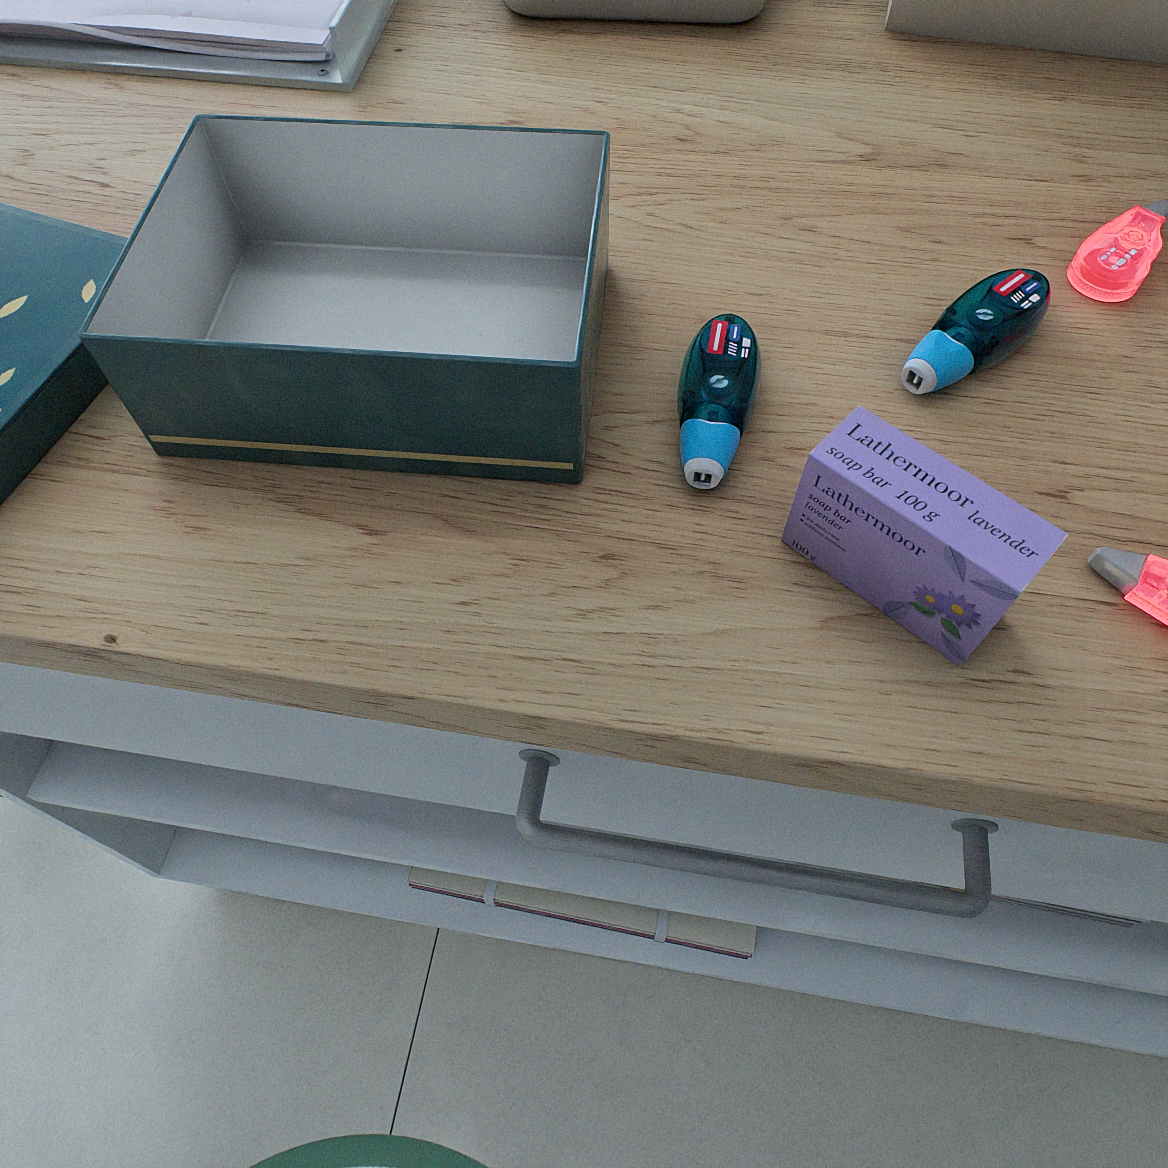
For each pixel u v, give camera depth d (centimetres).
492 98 55.8
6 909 116.1
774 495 39.7
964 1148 100.8
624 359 44.1
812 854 48.3
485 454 38.9
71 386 41.8
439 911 105.4
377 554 38.5
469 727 36.9
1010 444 40.9
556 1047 106.7
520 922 104.6
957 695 34.6
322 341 44.6
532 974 110.9
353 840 80.0
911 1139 101.3
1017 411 42.0
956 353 40.9
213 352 35.0
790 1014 108.1
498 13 61.0
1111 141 52.4
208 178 43.8
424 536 38.9
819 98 55.2
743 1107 103.2
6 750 79.4
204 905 115.9
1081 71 56.2
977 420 41.7
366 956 112.3
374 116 55.0
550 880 77.9
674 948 102.9
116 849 98.5
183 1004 109.9
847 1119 102.4
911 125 53.6
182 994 110.5
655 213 49.8
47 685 45.5
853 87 55.7
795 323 45.2
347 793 82.2
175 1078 105.8
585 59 57.9
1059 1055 105.4
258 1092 104.9
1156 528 38.4
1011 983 100.3
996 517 31.7
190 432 39.6
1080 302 45.6
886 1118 102.4
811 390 42.9
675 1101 103.7
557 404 35.7
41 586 37.9
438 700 35.0
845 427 33.9
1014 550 31.0
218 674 36.5
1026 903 74.8
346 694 36.0
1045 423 41.5
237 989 110.6
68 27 57.7
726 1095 103.9
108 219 50.4
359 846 79.7
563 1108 103.5
